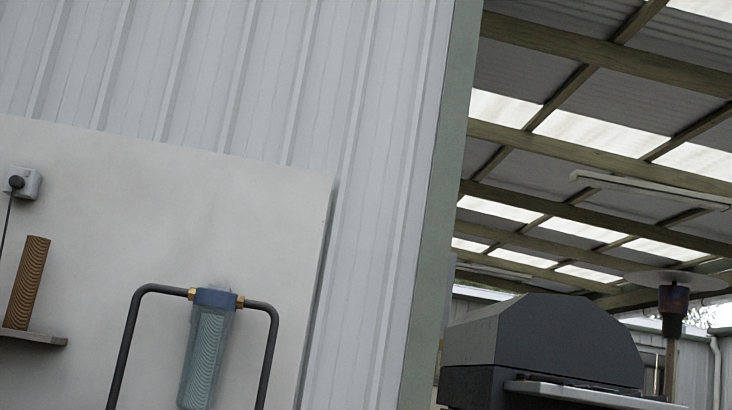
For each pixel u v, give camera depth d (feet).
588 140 17.945
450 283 20.259
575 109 16.429
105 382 6.426
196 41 7.398
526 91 16.103
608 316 8.619
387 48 7.618
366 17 7.625
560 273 32.254
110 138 6.921
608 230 25.153
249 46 7.411
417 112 7.406
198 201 6.881
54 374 6.393
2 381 6.332
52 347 6.441
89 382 6.411
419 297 6.971
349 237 7.122
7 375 6.348
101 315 6.550
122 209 6.783
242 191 6.951
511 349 8.398
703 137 16.374
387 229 7.184
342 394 6.780
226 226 6.858
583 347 8.500
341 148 7.311
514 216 25.959
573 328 8.538
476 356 9.158
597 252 27.526
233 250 6.815
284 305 6.754
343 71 7.507
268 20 7.540
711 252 22.798
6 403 6.296
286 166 7.055
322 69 7.486
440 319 6.946
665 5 11.909
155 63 7.290
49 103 7.083
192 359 6.276
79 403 6.363
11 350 6.397
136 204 6.808
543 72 15.110
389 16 7.707
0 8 7.198
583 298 8.633
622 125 16.729
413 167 7.335
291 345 6.680
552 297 8.593
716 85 13.033
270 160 7.206
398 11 7.732
